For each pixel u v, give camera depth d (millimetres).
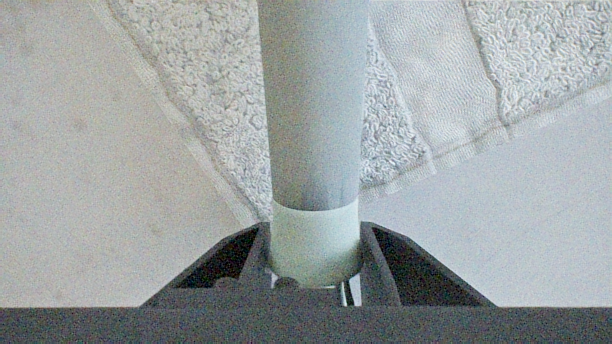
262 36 81
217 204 128
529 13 96
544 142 113
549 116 106
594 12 95
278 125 84
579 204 120
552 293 135
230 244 100
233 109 110
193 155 116
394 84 104
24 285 147
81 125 119
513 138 109
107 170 125
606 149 113
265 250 102
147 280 143
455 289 87
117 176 125
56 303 150
